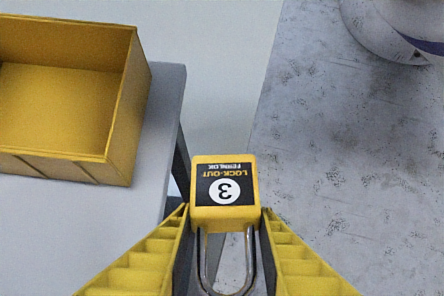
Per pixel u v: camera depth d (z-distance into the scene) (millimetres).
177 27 1573
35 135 493
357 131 523
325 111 533
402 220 484
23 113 503
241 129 1425
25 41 477
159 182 477
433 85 546
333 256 470
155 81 524
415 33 274
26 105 507
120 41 454
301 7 591
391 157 511
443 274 462
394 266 466
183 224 199
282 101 539
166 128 501
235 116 1442
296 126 526
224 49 1538
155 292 140
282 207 490
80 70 524
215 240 1293
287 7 591
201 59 1524
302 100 539
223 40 1552
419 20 266
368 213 487
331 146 516
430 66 556
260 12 1596
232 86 1484
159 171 482
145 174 481
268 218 225
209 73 1503
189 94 1473
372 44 550
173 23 1580
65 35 456
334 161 509
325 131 524
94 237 456
